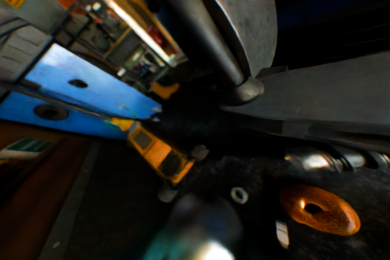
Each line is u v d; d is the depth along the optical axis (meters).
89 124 0.747
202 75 0.844
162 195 0.367
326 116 0.081
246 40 0.116
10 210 0.195
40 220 0.202
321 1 0.143
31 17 0.996
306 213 0.200
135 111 0.866
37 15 1.010
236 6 0.099
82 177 0.315
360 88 0.079
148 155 0.484
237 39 0.112
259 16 0.115
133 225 0.271
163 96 0.961
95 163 0.387
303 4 0.153
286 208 0.216
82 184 0.297
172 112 0.816
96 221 0.241
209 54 0.095
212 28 0.081
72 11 1.079
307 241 0.193
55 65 0.534
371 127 0.070
